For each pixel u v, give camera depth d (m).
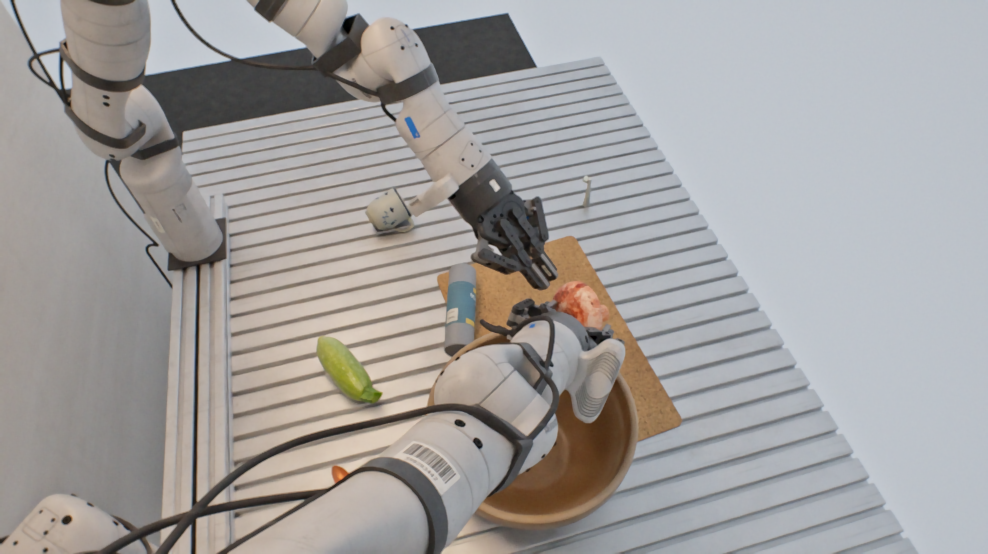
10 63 1.230
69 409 1.161
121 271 1.518
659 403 0.990
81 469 1.155
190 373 0.999
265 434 0.978
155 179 0.978
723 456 0.940
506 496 0.875
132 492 1.323
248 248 1.219
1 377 0.992
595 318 0.785
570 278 1.142
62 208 1.305
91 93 0.805
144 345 1.552
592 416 0.645
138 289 1.593
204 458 0.914
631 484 0.918
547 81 1.502
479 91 1.484
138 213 1.707
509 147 1.364
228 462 0.924
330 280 1.156
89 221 1.412
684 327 1.088
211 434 0.943
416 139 0.738
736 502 0.899
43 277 1.176
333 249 1.200
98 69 0.760
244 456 0.956
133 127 0.902
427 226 1.231
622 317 1.089
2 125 1.155
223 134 1.417
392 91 0.716
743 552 0.870
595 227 1.220
